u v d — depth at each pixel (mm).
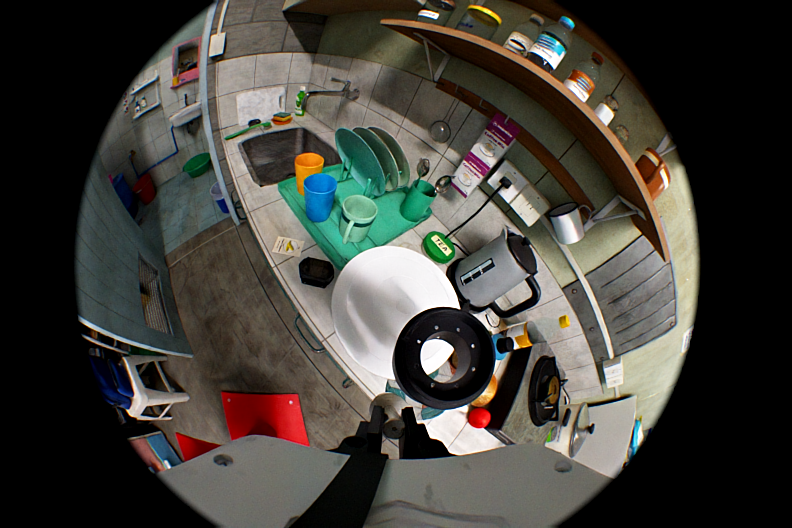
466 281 448
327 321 354
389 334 307
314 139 705
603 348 300
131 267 298
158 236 766
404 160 488
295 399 776
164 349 378
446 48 234
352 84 539
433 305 367
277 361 858
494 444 294
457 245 598
